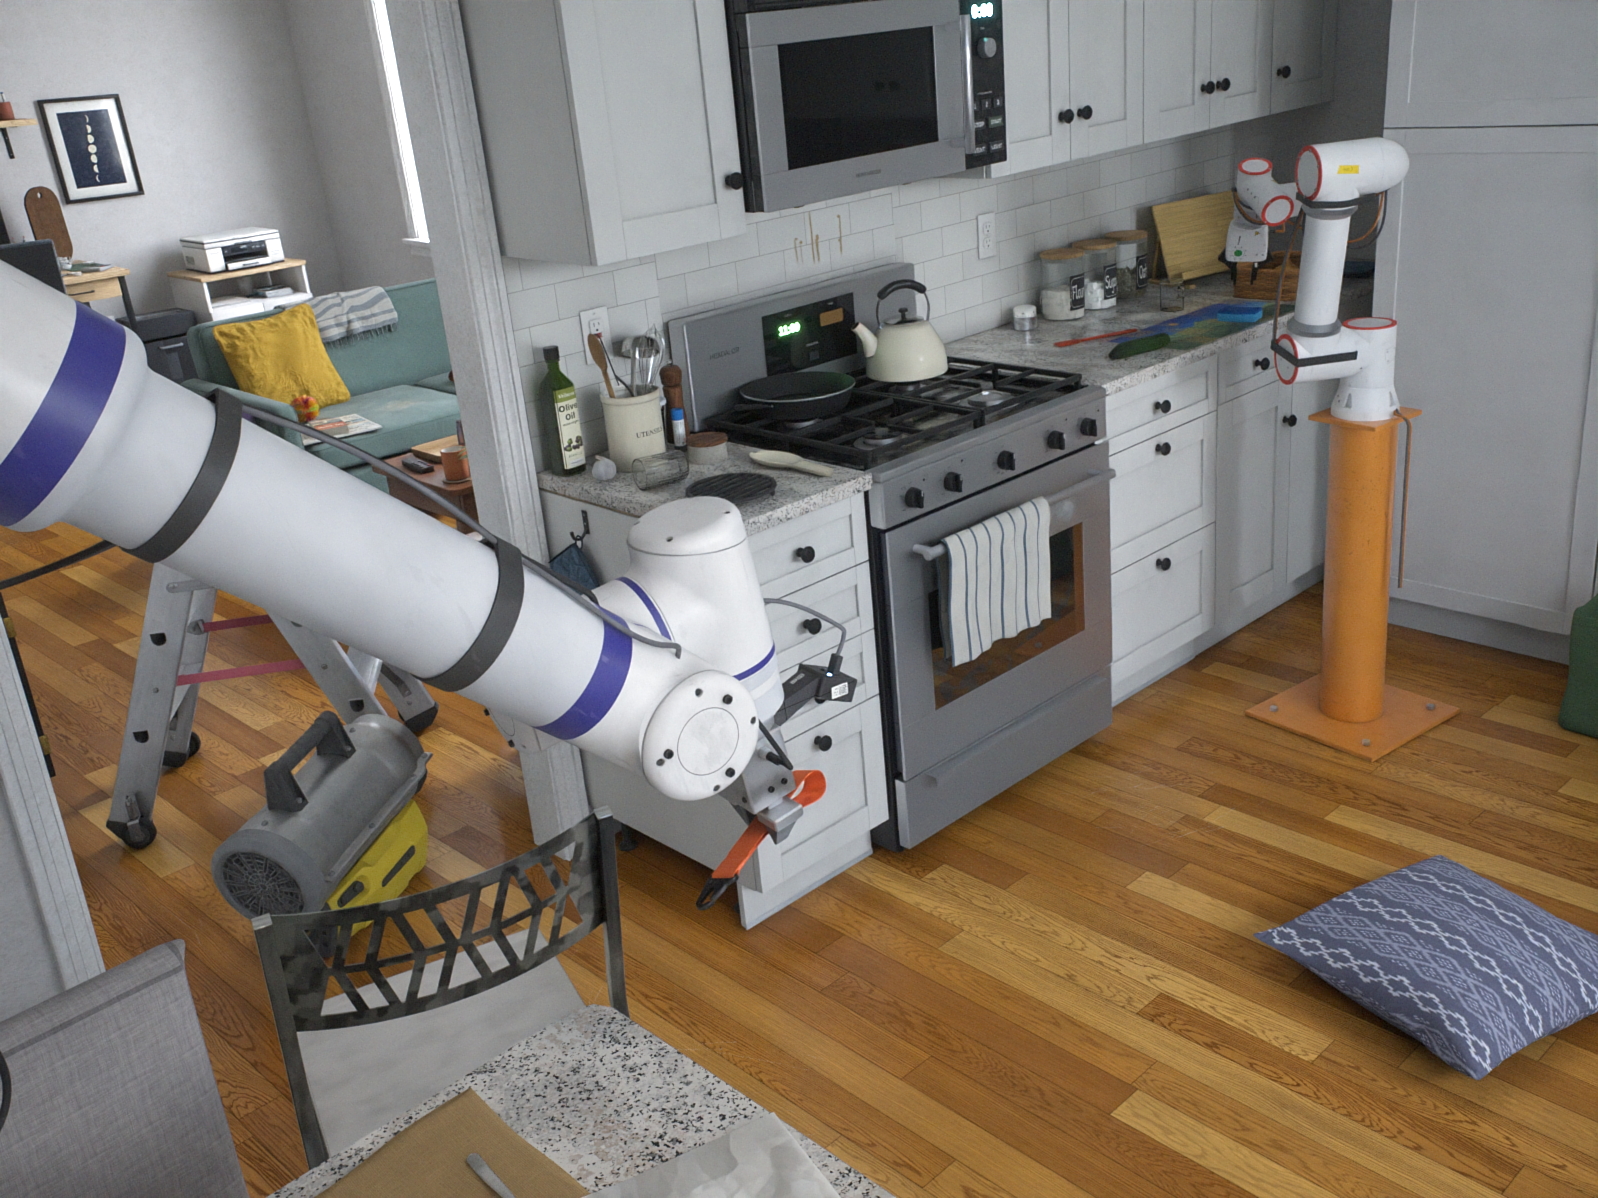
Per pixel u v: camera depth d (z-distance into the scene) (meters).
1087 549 3.597
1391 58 3.832
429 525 0.984
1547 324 3.768
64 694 4.688
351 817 3.239
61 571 5.784
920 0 3.231
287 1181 2.640
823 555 3.058
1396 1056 2.704
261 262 8.598
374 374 6.338
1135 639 3.937
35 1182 1.439
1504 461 3.944
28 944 2.726
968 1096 2.684
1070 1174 2.498
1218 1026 2.808
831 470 3.073
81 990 1.479
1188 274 4.464
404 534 0.959
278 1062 2.939
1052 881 3.285
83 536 6.173
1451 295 3.909
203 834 3.795
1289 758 3.704
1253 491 4.203
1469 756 3.651
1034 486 3.402
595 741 1.085
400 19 2.927
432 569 0.968
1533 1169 2.449
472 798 3.846
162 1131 1.513
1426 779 3.567
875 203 3.792
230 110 8.760
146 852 3.738
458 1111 1.371
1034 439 3.378
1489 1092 2.610
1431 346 3.986
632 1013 2.978
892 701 3.262
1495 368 3.888
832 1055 2.813
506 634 1.002
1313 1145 2.521
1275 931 2.921
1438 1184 2.431
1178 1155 2.520
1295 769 3.653
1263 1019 2.817
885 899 3.271
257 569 0.907
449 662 0.996
